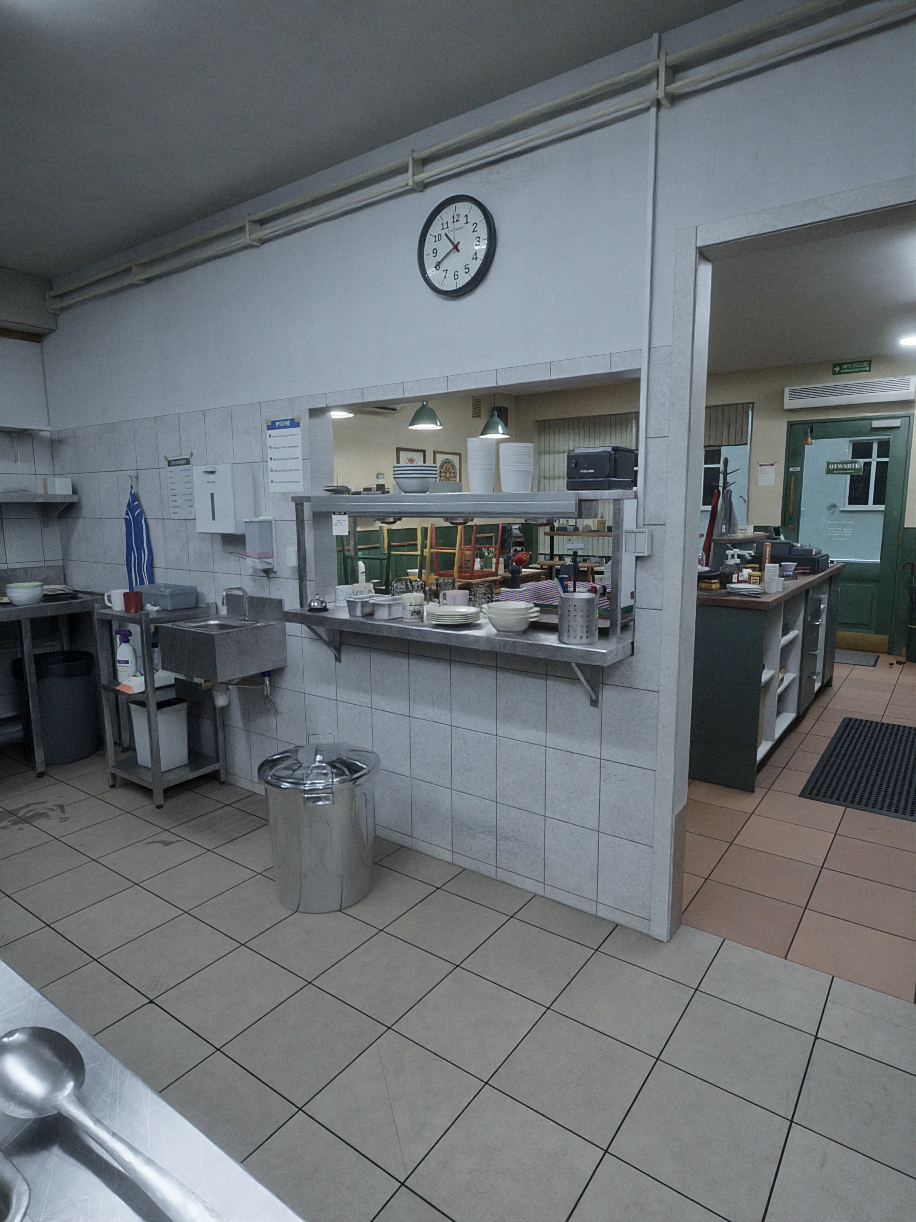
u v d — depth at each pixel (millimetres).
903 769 3564
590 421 7642
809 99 1690
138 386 3499
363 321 2594
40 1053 580
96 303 3622
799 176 1723
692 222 1881
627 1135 1527
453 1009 1911
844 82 1645
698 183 1859
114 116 2241
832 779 3459
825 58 1660
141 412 3513
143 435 3524
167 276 3245
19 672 3638
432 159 2329
